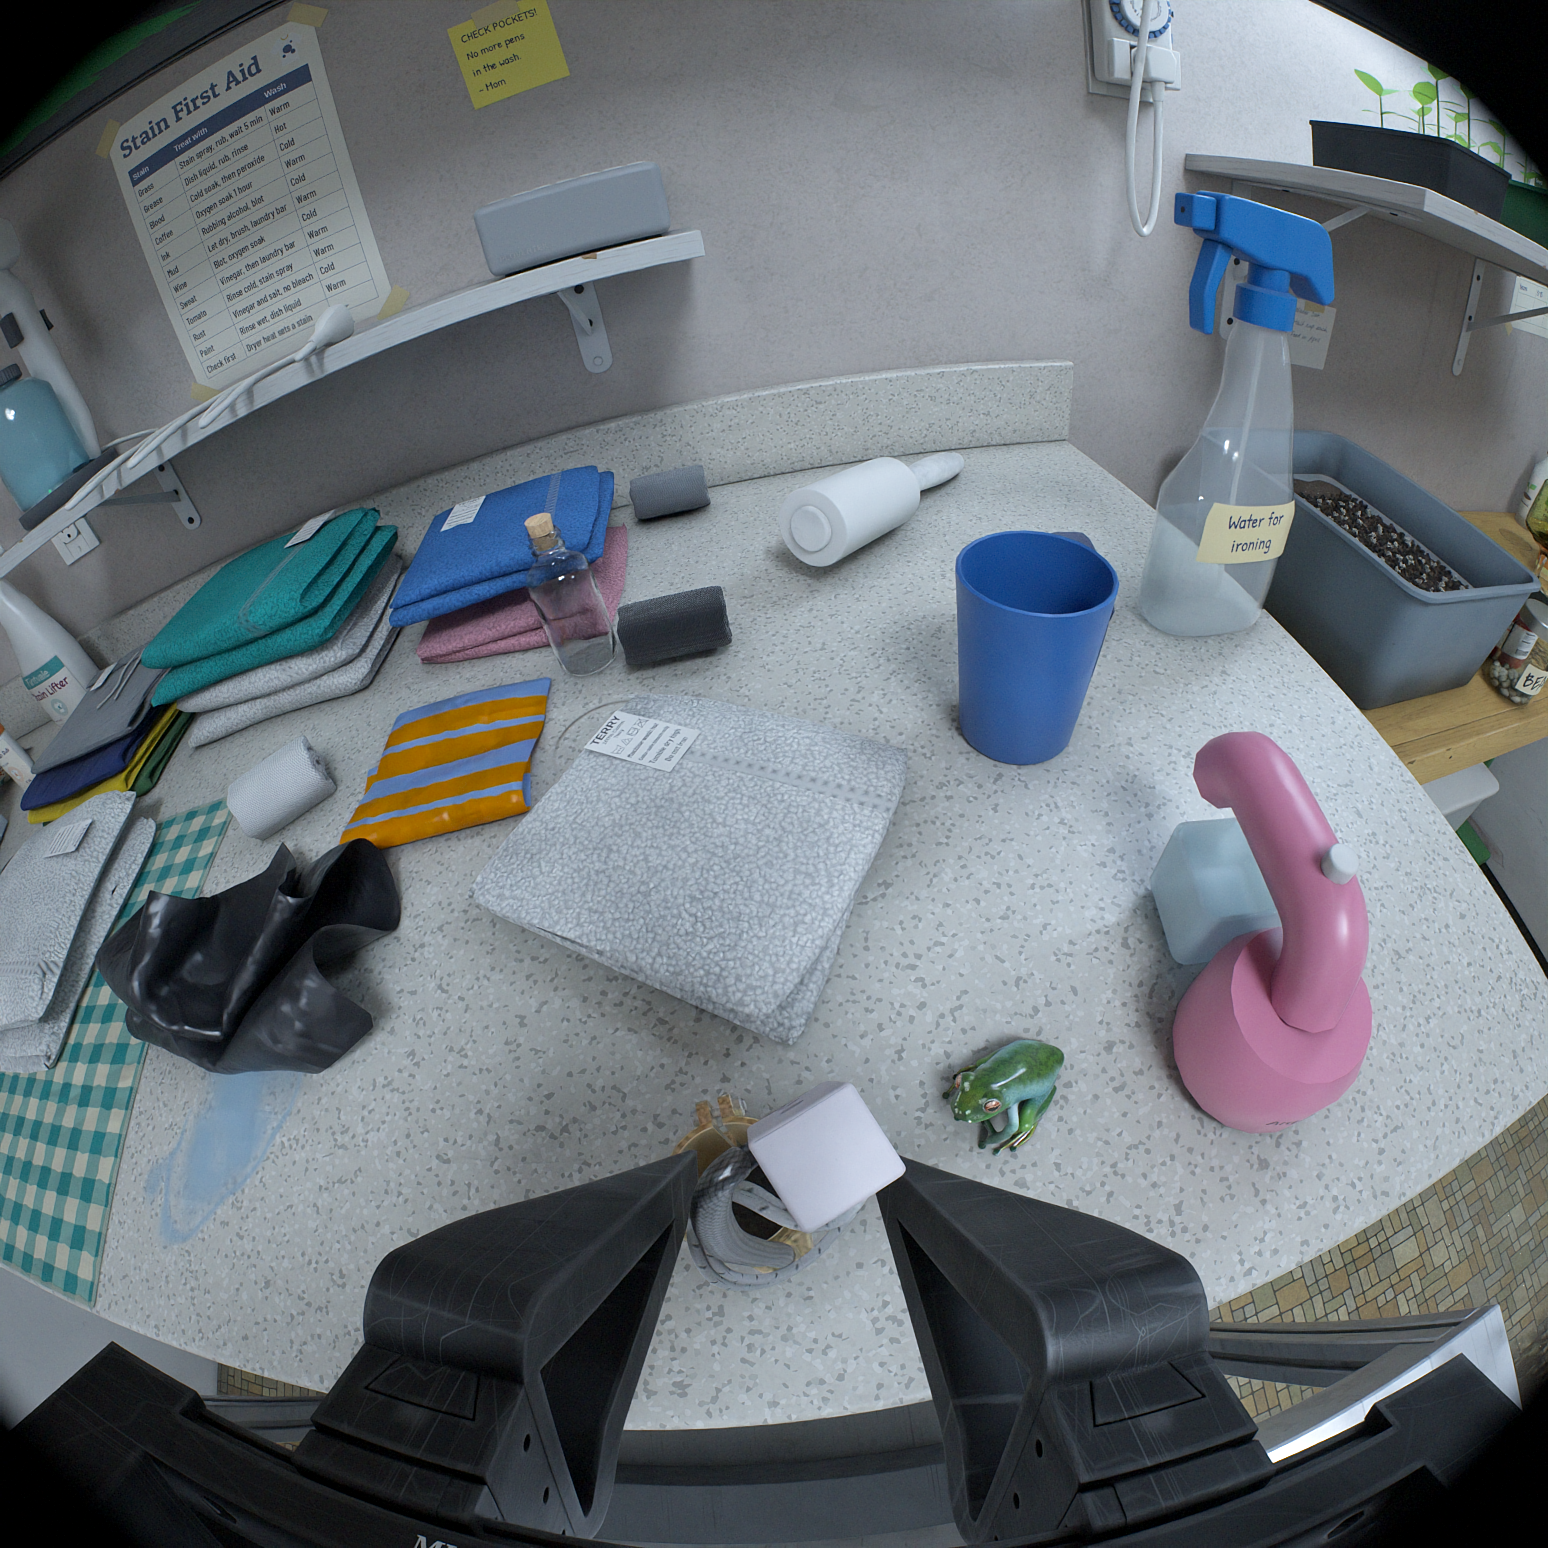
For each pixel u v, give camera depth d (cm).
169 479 46.3
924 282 46.3
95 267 29.5
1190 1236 16.0
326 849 33.8
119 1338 54.1
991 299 47.4
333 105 27.9
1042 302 47.6
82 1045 25.9
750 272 44.8
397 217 36.4
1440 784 79.8
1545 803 76.2
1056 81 32.3
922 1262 9.3
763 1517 44.3
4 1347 33.6
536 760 35.8
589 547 40.9
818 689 36.0
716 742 31.3
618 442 52.3
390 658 46.5
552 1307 5.6
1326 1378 23.8
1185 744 29.5
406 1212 20.2
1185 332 48.9
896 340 50.1
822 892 25.1
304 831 35.1
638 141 35.7
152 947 23.0
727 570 46.0
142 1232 18.9
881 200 40.9
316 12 21.5
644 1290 8.9
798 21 29.3
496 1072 24.0
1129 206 35.0
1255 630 34.3
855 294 46.9
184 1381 61.2
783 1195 7.1
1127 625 36.1
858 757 29.3
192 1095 23.9
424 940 28.7
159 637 38.9
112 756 39.0
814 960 23.6
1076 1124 19.5
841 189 40.1
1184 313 47.5
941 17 28.8
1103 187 39.1
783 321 48.2
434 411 49.3
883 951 25.3
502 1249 6.4
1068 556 27.2
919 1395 14.6
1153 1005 21.6
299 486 51.2
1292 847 16.2
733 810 28.4
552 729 37.3
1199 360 51.1
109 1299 16.3
